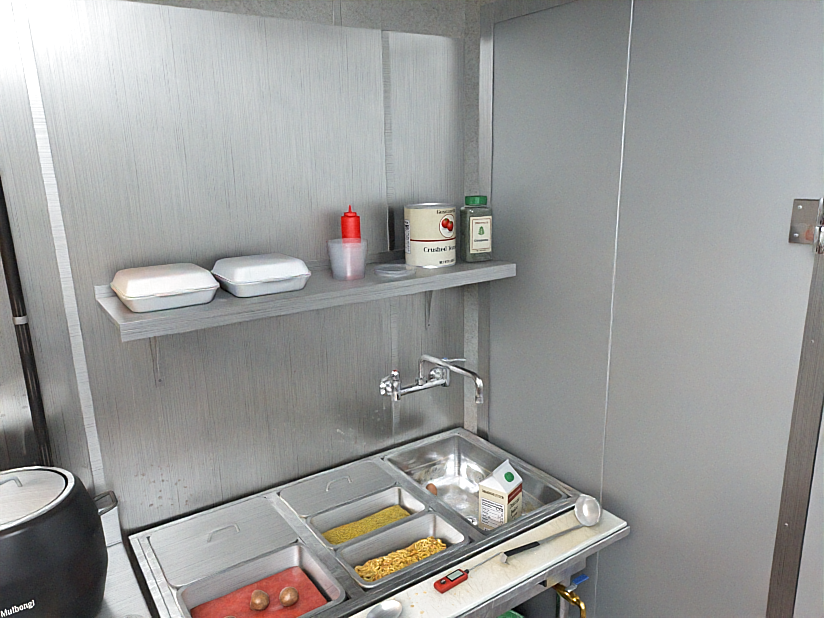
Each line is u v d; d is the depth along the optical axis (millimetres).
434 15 1910
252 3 1603
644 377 1623
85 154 1459
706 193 1408
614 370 1700
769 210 1303
